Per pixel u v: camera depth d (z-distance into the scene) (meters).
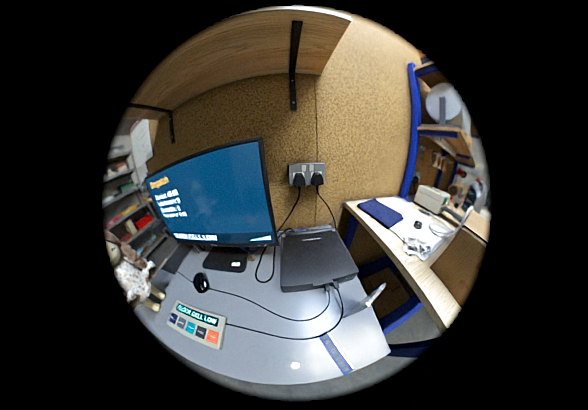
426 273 0.125
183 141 0.294
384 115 0.326
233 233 0.306
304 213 0.533
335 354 0.104
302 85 0.272
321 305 0.235
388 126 0.352
